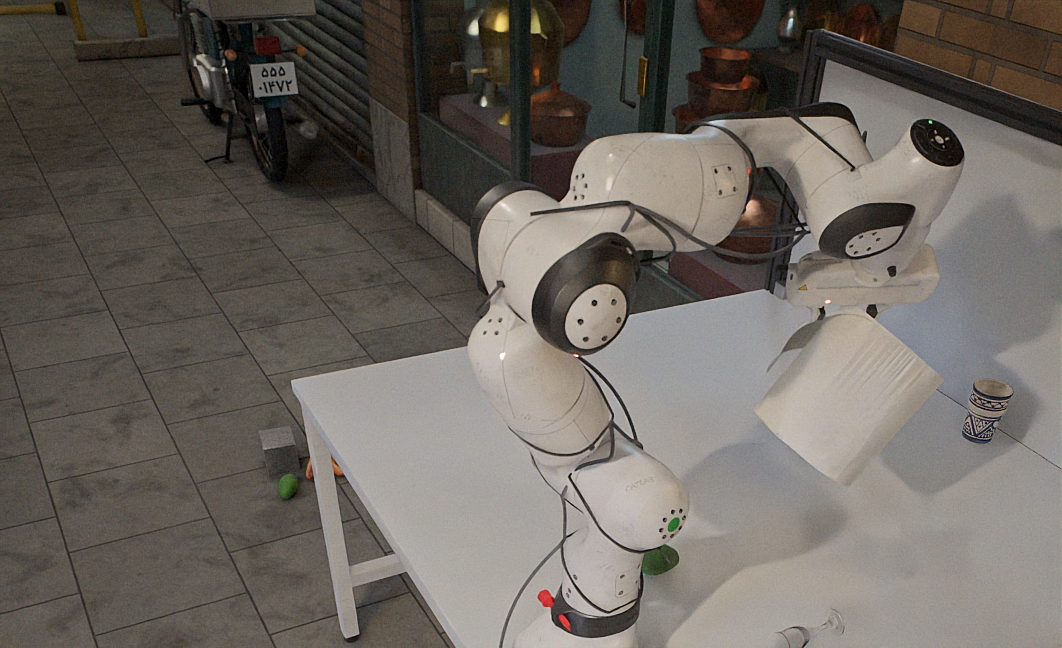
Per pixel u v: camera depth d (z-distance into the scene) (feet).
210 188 16.419
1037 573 5.662
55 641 8.271
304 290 13.657
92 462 10.265
